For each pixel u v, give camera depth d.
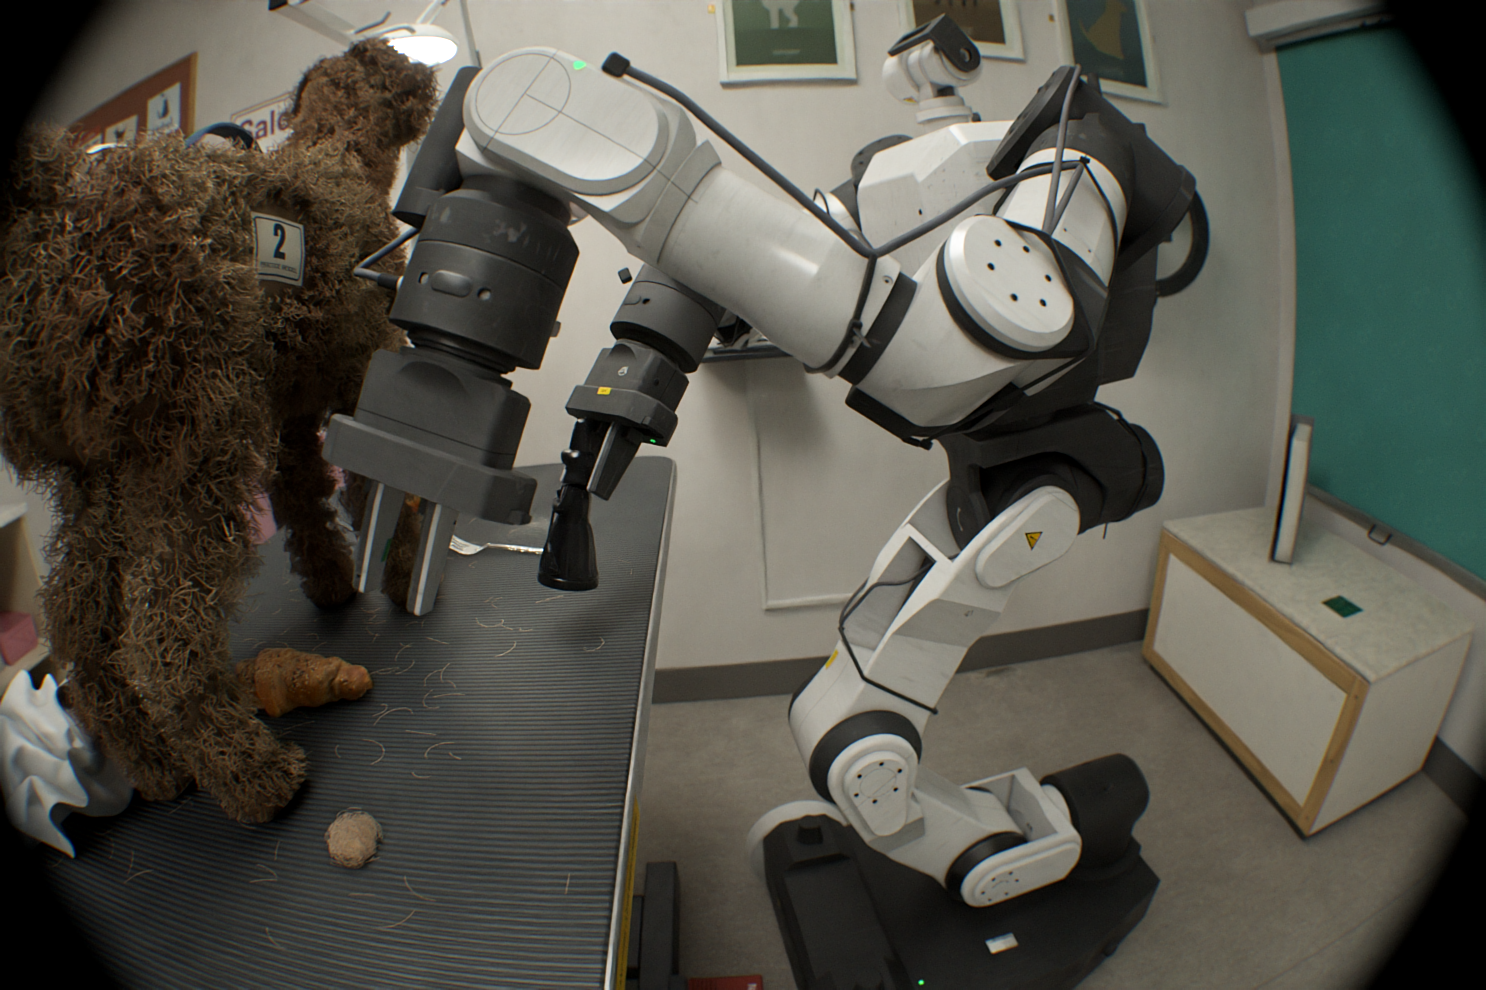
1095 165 0.425
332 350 0.523
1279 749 1.181
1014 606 1.928
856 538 1.843
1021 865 0.900
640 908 1.158
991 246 0.335
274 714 0.471
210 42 1.328
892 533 1.844
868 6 1.452
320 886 0.319
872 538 1.845
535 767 0.443
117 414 0.272
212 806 0.367
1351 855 0.955
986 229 0.338
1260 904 0.952
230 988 0.229
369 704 0.511
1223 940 0.909
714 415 1.735
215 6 1.291
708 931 1.182
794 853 1.118
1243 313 1.704
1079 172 0.391
